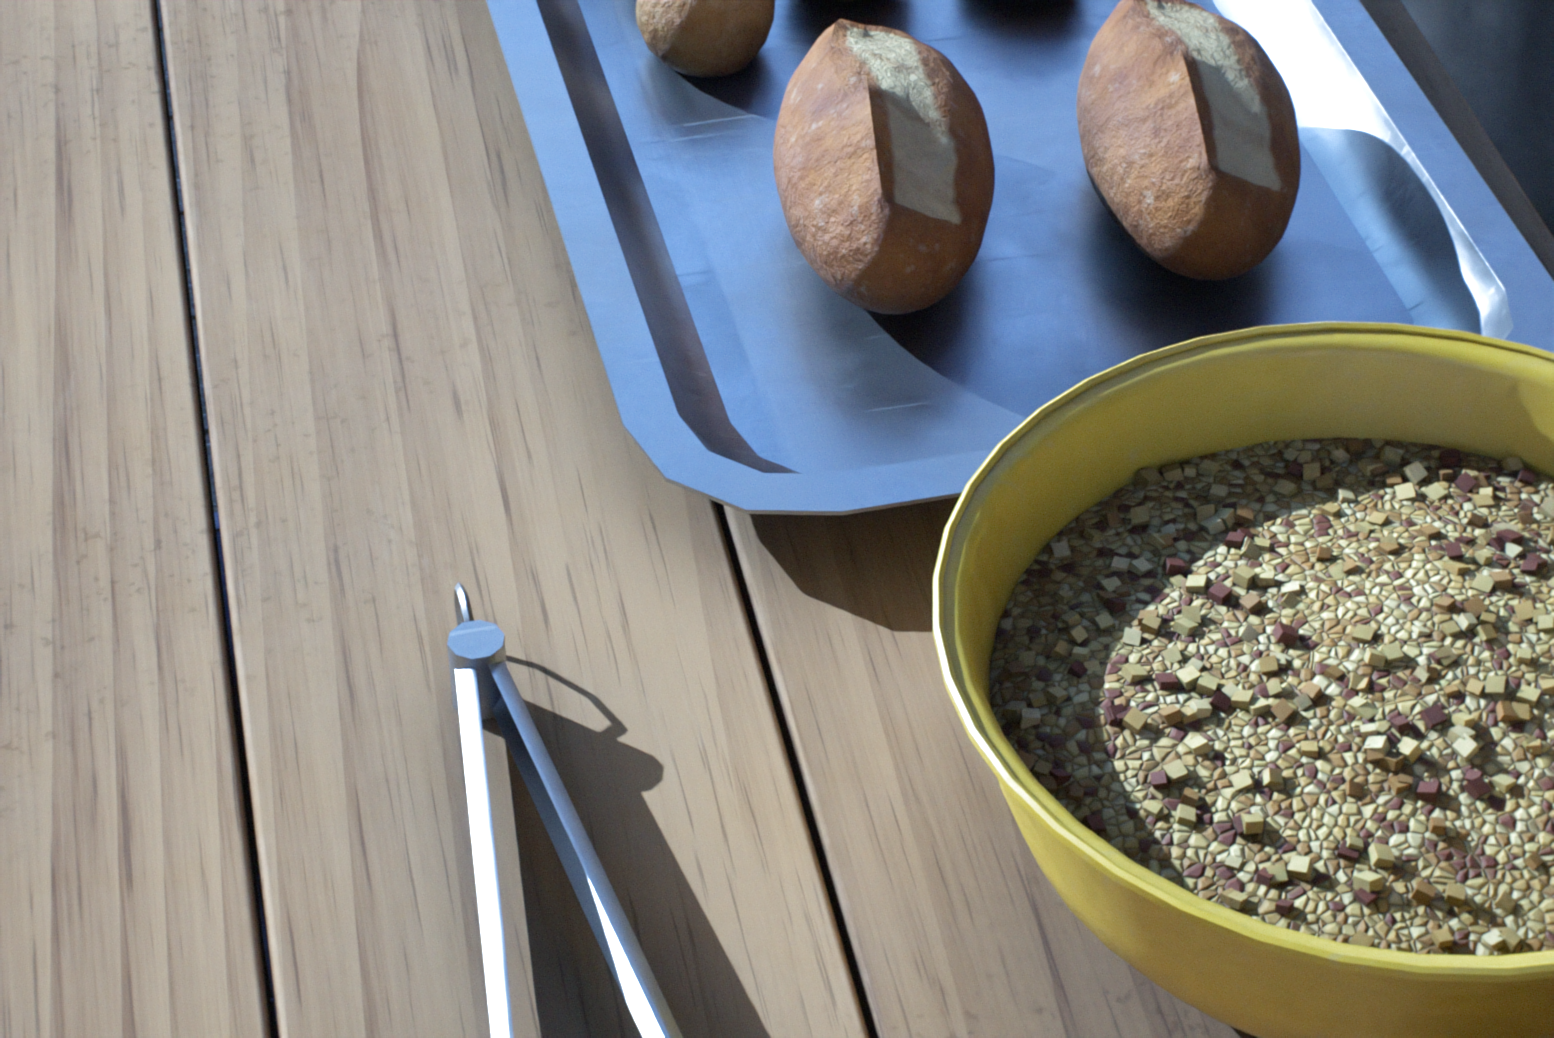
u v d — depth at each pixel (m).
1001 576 0.796
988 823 0.832
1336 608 0.785
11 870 0.821
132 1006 0.787
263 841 0.827
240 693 0.870
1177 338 0.978
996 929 0.805
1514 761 0.748
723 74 1.078
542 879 0.817
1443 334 0.836
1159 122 0.976
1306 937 0.685
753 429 0.947
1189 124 0.968
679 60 1.072
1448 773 0.746
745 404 0.955
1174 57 0.987
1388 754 0.747
